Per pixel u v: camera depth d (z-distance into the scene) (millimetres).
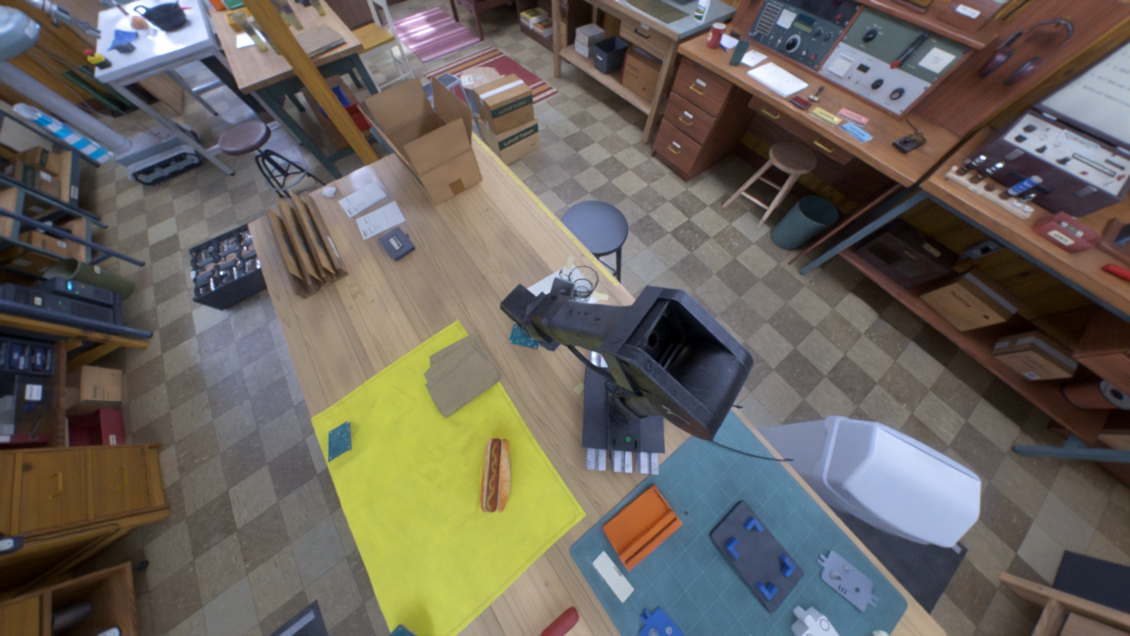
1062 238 938
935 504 769
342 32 1717
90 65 2515
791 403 1496
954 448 1392
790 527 549
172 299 1800
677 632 485
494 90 1871
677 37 1618
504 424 636
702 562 530
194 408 1517
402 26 3233
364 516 566
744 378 234
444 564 534
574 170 2208
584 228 1182
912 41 1131
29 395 1187
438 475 596
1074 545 1219
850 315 1695
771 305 1728
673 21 1658
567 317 342
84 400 1400
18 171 1840
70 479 1102
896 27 1143
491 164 971
